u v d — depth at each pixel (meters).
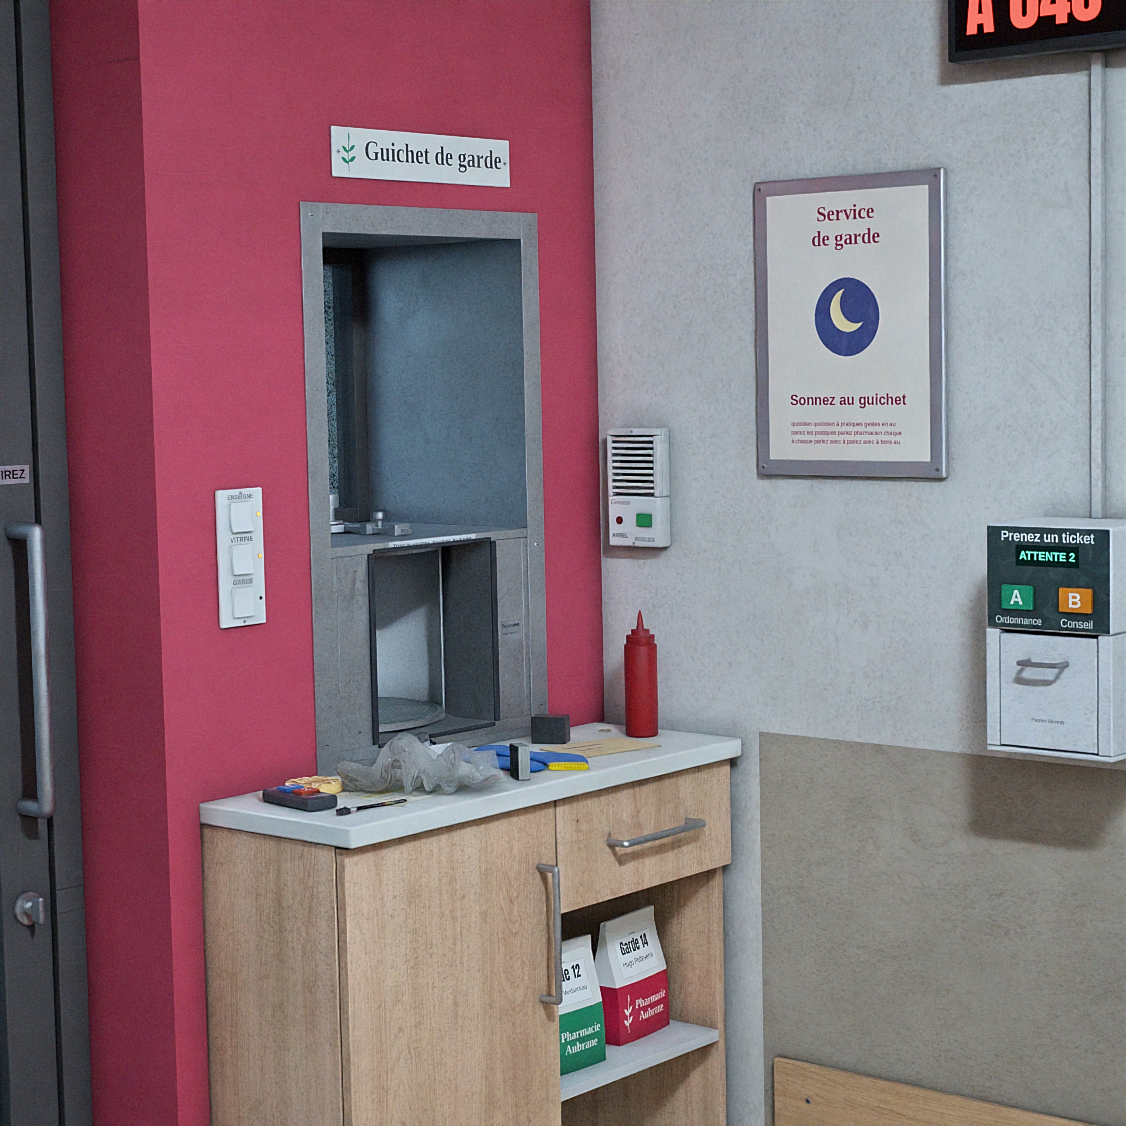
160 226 3.296
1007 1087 3.618
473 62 3.770
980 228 3.532
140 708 3.369
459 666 3.911
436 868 3.354
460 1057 3.408
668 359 3.935
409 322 4.053
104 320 3.353
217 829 3.379
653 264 3.940
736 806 3.916
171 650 3.341
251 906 3.344
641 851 3.712
